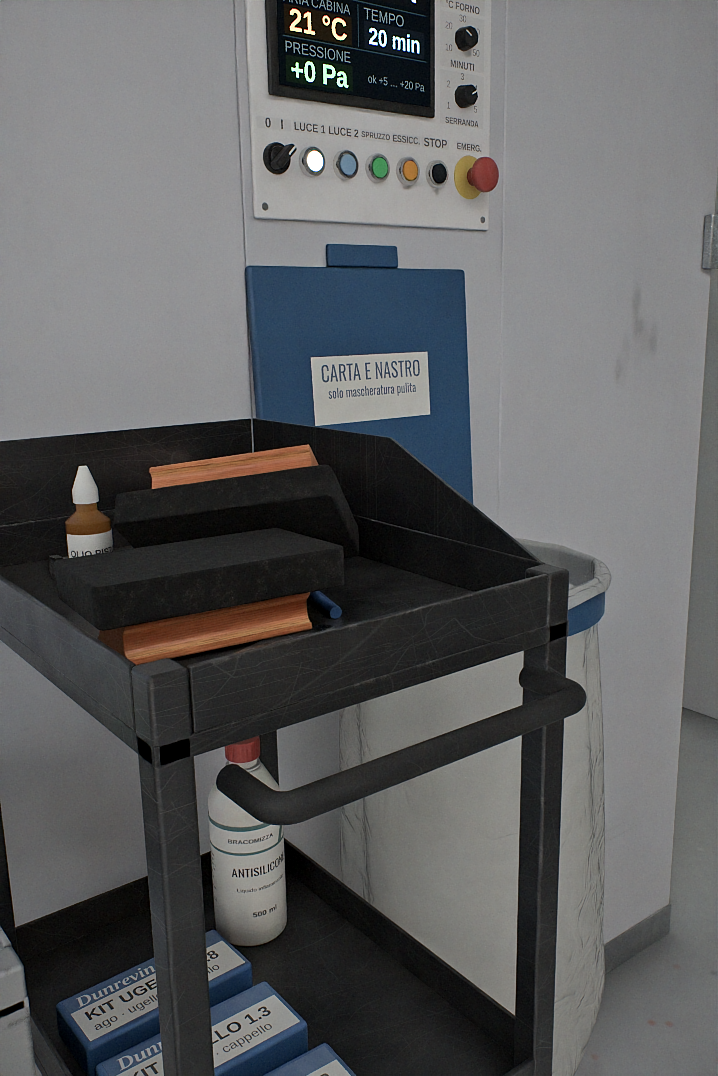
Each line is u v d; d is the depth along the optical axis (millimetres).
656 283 1409
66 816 979
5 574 767
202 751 471
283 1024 737
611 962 1658
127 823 1024
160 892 476
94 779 991
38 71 835
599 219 1309
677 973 1652
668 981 1632
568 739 1475
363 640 522
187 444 873
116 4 866
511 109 1176
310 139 1006
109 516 839
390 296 1096
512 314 1240
